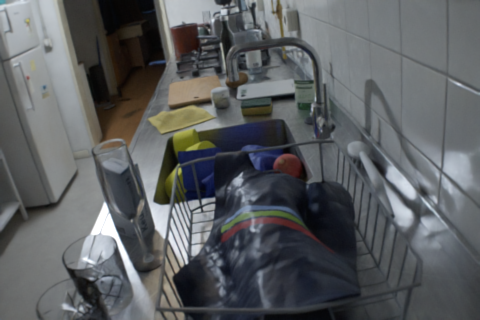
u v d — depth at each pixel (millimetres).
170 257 665
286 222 547
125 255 685
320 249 513
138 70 6944
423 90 595
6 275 2086
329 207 604
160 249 687
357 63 892
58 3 3028
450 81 509
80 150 3544
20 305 1846
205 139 1202
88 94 3739
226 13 2662
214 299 532
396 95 705
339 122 1098
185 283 524
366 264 579
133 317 546
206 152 1046
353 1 834
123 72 6090
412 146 671
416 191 655
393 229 643
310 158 926
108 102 5156
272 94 1357
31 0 2975
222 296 533
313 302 393
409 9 586
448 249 557
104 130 4188
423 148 629
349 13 877
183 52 2365
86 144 3525
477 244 492
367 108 879
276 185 636
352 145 858
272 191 619
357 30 848
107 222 793
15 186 2675
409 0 579
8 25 2268
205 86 1588
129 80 6296
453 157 534
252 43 895
